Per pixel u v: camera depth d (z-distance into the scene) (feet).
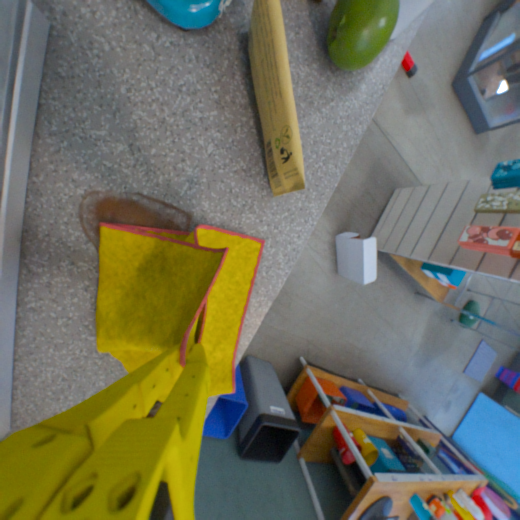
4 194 0.387
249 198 0.595
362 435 3.490
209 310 0.609
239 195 0.585
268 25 0.358
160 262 0.519
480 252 2.405
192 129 0.513
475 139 4.990
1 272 0.414
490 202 2.187
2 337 0.447
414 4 0.489
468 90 4.261
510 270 2.069
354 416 3.504
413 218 3.608
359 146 3.968
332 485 3.213
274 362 4.454
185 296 0.453
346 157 0.661
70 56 0.409
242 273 0.628
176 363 0.308
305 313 4.413
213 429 2.891
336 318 4.726
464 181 2.996
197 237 0.510
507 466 6.940
